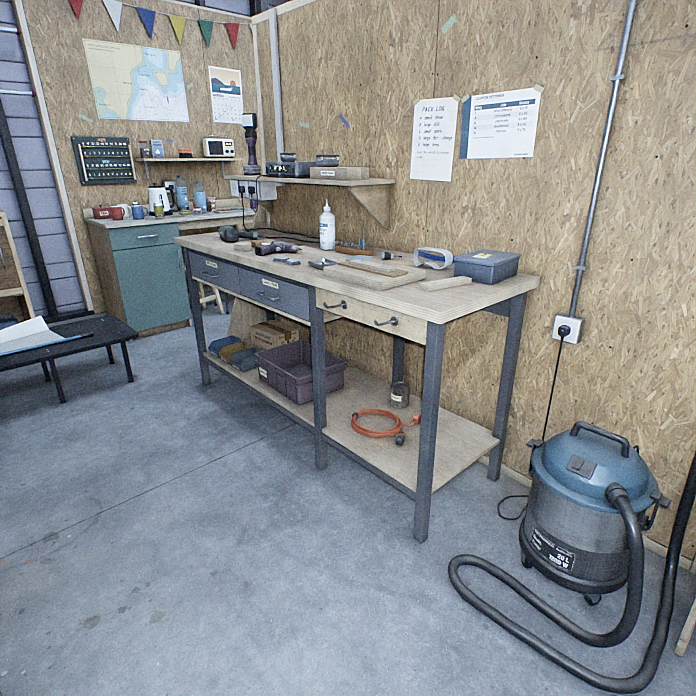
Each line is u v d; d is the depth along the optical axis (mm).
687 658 1260
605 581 1363
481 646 1293
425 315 1294
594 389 1595
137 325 3443
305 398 2128
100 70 3261
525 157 1558
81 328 2815
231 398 2637
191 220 3486
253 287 2046
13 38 2977
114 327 2830
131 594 1452
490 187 1681
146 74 3463
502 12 1489
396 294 1415
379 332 2337
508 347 1721
